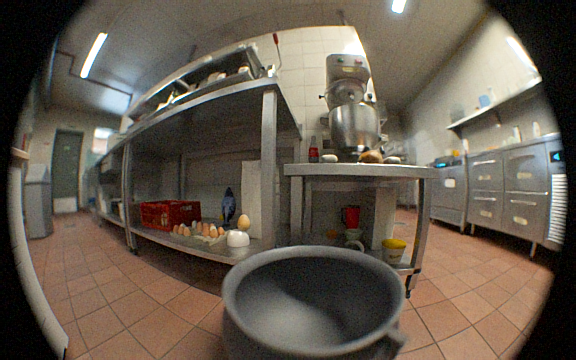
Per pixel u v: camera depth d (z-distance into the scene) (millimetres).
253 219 778
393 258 534
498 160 467
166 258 851
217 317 446
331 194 1102
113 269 504
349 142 622
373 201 744
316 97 1084
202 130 816
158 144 922
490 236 684
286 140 1093
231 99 527
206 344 307
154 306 396
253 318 365
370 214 788
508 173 364
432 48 980
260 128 873
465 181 932
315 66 1064
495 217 522
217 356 272
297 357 125
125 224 769
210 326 392
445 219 1274
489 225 589
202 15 904
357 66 537
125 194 745
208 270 799
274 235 519
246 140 1099
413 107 2598
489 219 597
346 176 535
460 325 191
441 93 1514
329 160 587
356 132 584
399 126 3450
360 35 1322
